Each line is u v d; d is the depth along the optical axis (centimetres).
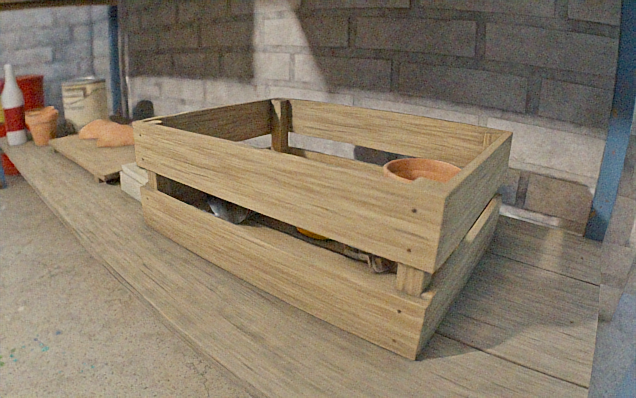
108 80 175.3
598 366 52.2
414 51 77.6
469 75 71.5
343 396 30.0
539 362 32.1
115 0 112.0
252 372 32.3
